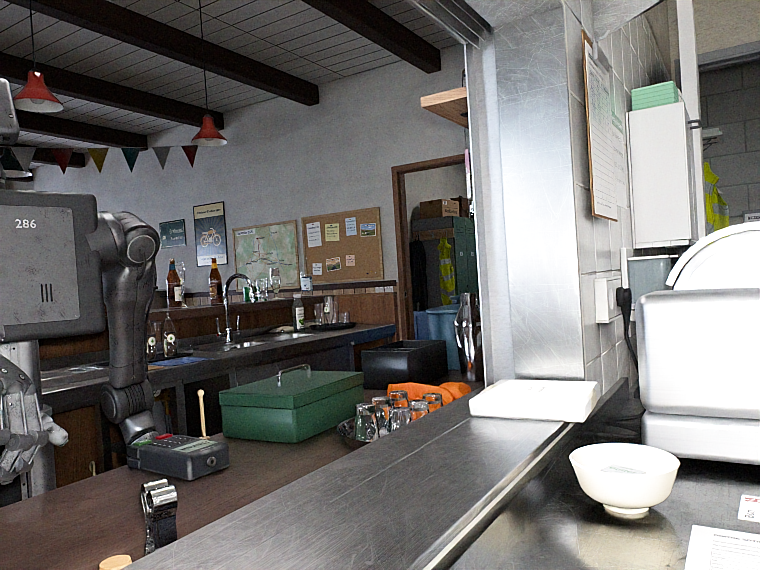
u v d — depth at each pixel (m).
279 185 5.349
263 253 5.476
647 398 0.815
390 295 3.648
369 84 4.788
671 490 0.654
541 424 0.798
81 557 0.642
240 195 5.614
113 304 1.343
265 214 5.456
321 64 4.587
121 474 0.932
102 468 2.540
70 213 1.182
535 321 1.005
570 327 0.974
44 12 3.148
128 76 4.575
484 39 1.071
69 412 2.477
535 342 1.007
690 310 0.780
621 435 0.947
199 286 5.979
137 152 5.204
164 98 5.096
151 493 0.577
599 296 1.054
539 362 1.005
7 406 0.628
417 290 6.194
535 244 0.999
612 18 1.141
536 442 0.717
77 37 3.833
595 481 0.655
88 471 2.535
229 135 5.653
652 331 0.806
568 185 0.965
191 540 0.499
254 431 1.085
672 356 0.794
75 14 3.205
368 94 4.797
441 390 1.304
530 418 0.826
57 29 3.701
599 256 1.114
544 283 0.994
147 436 1.448
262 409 1.074
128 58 4.226
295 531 0.504
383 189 4.765
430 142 4.521
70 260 1.180
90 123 5.742
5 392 0.632
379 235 4.785
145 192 6.362
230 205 5.691
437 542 0.469
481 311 1.069
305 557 0.455
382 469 0.653
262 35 3.984
